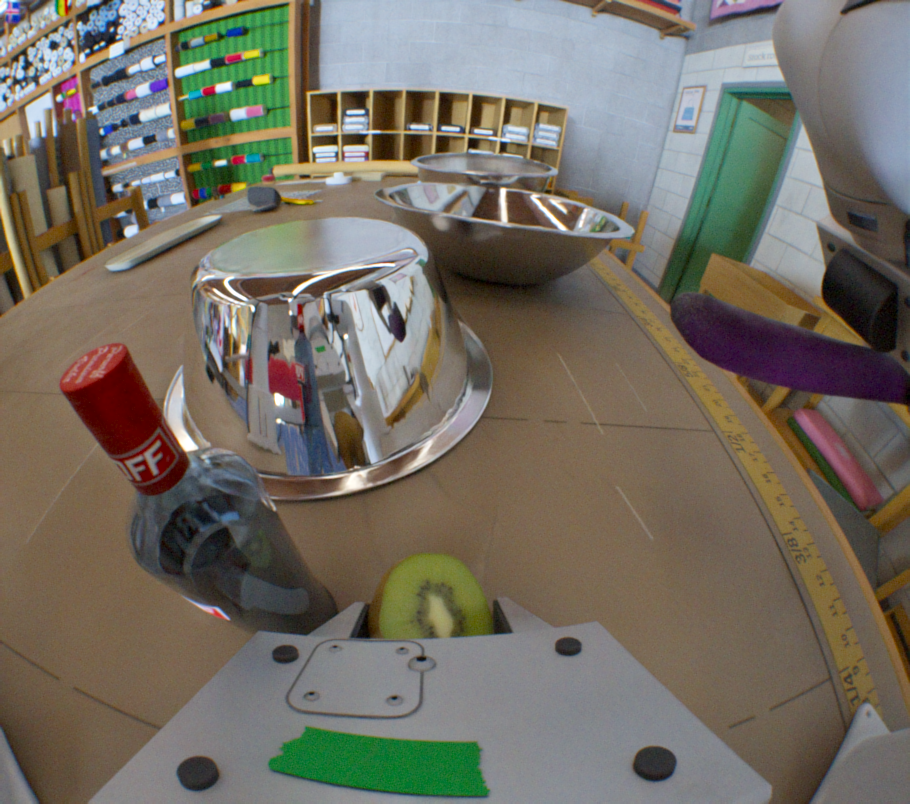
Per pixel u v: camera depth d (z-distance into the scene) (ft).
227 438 0.670
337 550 0.599
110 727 0.286
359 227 0.836
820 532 0.660
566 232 1.042
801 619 0.496
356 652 0.227
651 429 0.908
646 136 8.265
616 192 9.709
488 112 8.166
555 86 7.506
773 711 0.371
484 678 0.196
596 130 8.357
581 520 0.686
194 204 8.386
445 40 6.640
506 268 1.286
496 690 0.182
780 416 4.393
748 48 3.999
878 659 0.380
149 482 0.186
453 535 0.645
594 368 1.103
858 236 0.309
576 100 7.751
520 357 1.105
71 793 0.176
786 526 0.676
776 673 0.423
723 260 5.153
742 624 0.508
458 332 0.917
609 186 9.592
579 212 1.692
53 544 0.474
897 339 0.322
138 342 1.045
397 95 7.294
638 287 1.787
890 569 2.668
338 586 0.550
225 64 5.629
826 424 3.819
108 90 5.225
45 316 1.228
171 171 7.663
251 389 0.621
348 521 0.645
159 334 1.088
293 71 6.029
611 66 6.855
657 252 9.643
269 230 0.821
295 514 0.642
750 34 3.736
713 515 0.704
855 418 3.673
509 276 1.353
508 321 1.280
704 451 0.861
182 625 0.447
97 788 0.205
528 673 0.198
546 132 7.178
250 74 6.119
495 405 0.925
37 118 4.772
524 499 0.716
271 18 5.070
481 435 0.841
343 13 5.853
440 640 0.250
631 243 9.346
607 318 1.406
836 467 3.277
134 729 0.300
